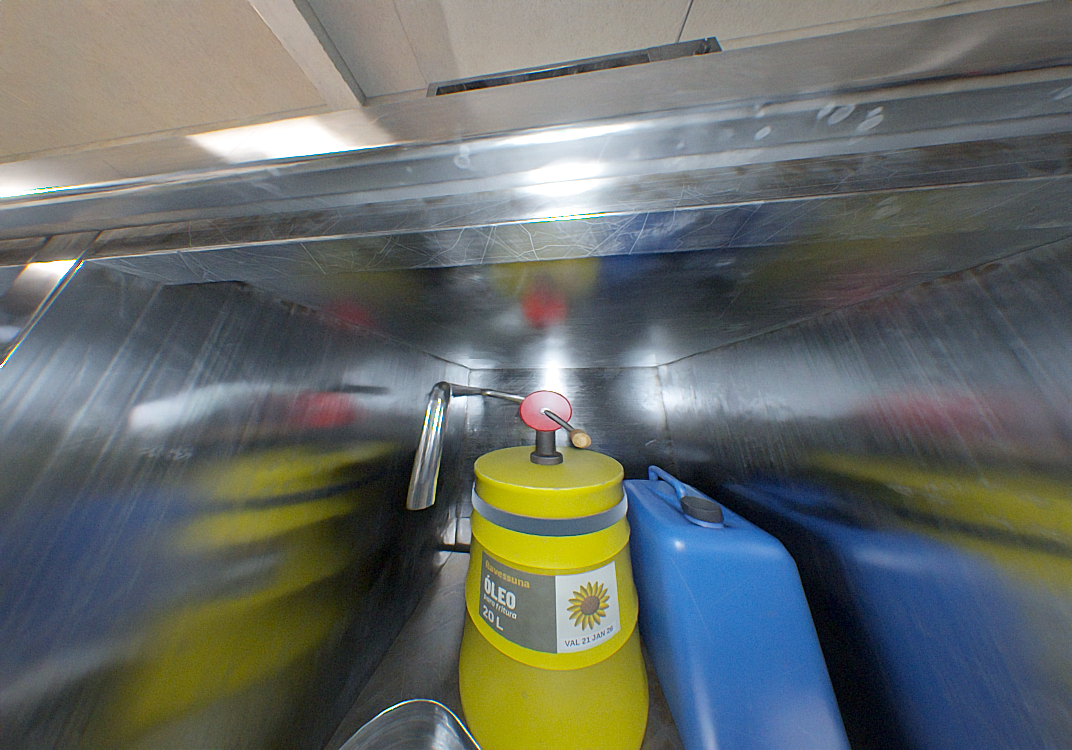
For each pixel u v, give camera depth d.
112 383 0.133
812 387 0.266
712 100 0.071
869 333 0.217
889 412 0.206
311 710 0.235
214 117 1.005
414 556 0.413
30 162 0.113
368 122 0.089
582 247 0.113
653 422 0.609
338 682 0.264
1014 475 0.151
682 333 0.330
